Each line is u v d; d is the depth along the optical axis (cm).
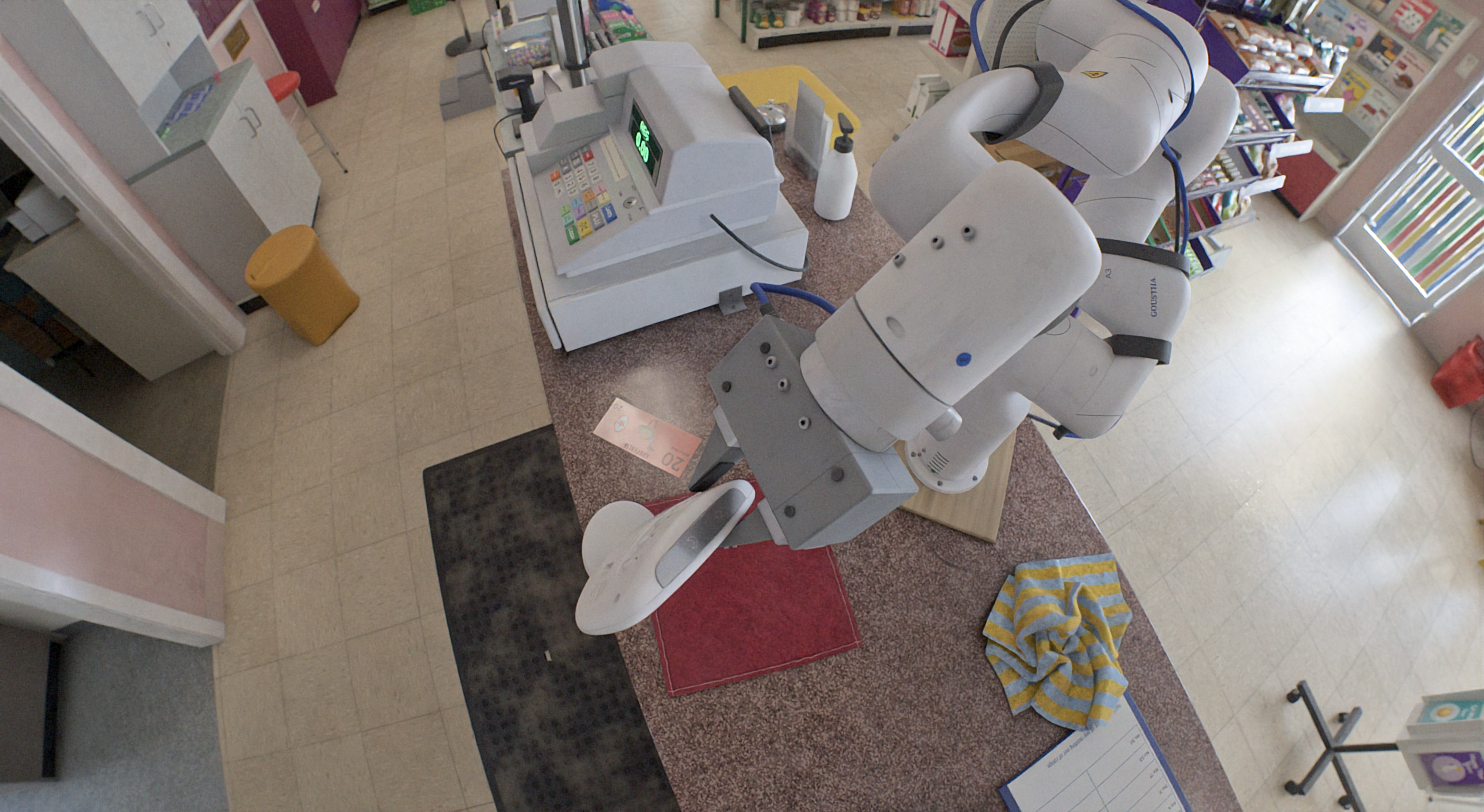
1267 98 149.5
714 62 315.4
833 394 25.7
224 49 199.2
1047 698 57.4
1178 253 42.6
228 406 180.6
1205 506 174.4
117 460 109.8
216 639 131.4
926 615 65.0
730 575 66.8
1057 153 34.4
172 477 133.6
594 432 76.2
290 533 156.9
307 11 264.1
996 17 189.3
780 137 113.5
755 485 73.0
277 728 123.5
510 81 111.4
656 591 26.7
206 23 179.9
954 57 224.3
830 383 25.8
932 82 250.5
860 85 307.1
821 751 56.5
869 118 287.0
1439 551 159.2
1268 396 202.9
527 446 178.5
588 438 75.8
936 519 70.6
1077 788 52.6
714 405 79.2
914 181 27.9
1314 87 126.3
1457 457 188.4
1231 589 157.1
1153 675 59.8
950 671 61.3
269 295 169.9
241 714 123.4
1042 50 37.5
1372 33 196.7
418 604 149.9
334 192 250.2
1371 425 197.3
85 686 114.3
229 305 192.3
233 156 157.2
